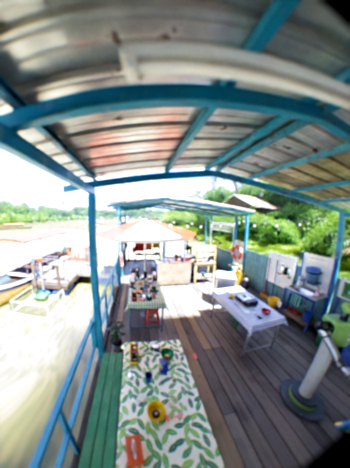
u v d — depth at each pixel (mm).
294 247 6953
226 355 1859
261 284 3622
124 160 1257
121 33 268
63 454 552
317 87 249
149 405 826
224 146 1077
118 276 4390
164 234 2252
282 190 1619
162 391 969
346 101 245
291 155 979
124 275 5537
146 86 408
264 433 769
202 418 718
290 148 880
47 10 190
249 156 1193
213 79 436
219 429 912
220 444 780
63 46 277
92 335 1665
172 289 4343
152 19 236
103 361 1525
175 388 988
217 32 260
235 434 833
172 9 212
